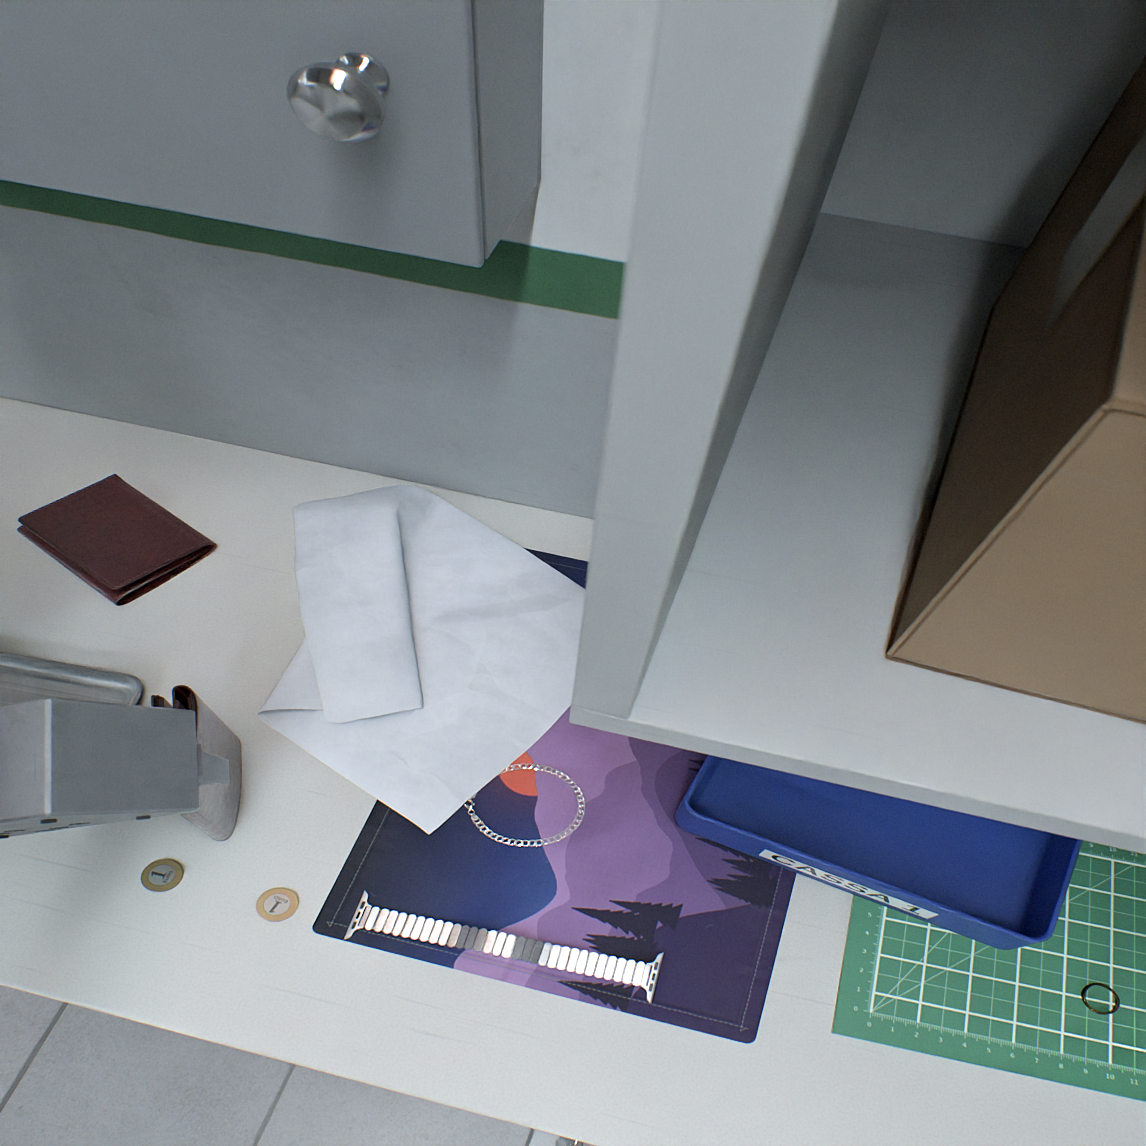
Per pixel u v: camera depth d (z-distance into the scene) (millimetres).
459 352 661
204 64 407
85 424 849
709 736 332
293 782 676
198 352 734
